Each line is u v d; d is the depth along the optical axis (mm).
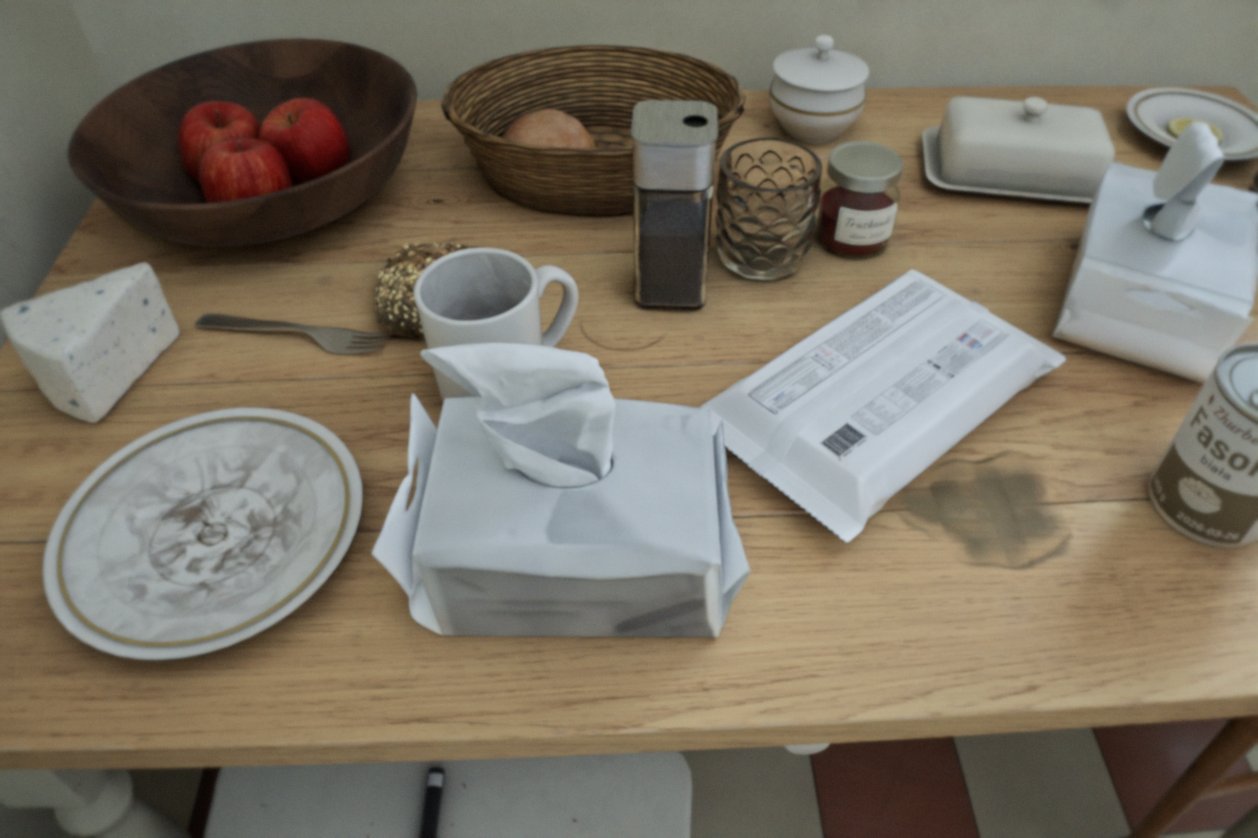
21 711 506
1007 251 794
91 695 513
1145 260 651
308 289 765
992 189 848
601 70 902
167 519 594
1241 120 922
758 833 1185
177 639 519
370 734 498
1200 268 645
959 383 624
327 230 823
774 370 634
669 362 700
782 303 747
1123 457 630
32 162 846
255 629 521
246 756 503
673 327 727
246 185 770
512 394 483
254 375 694
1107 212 693
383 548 490
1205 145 600
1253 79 1029
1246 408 511
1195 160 599
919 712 504
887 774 1237
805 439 592
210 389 684
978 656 527
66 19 904
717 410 633
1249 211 694
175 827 773
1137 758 1244
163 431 628
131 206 707
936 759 1250
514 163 791
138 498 599
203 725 501
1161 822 1033
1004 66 1011
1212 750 939
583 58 896
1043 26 979
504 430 508
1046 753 1252
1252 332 719
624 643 536
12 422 662
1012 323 728
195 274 781
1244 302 622
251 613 531
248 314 744
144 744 494
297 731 499
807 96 870
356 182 755
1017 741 1265
